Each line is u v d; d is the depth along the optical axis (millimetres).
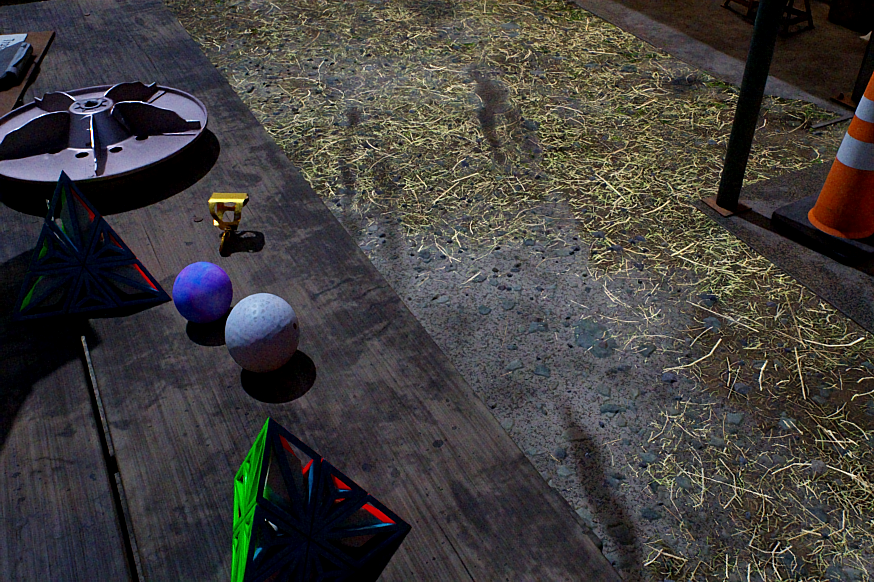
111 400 428
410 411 419
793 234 2069
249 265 530
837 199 2003
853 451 1490
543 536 356
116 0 998
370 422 413
